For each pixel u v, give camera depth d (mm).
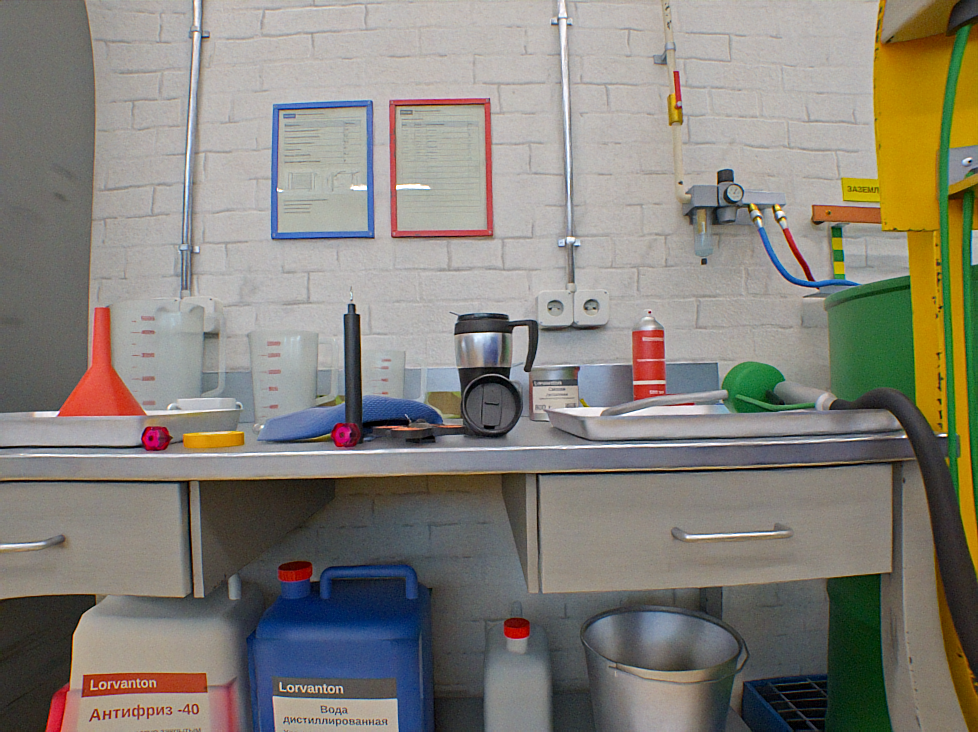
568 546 623
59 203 1200
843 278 1331
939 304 660
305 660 906
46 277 1162
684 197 1275
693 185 1262
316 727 903
